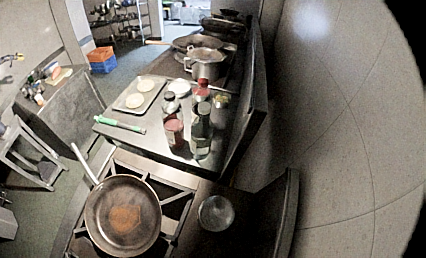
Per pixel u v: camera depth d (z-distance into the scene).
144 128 0.650
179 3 4.157
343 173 0.157
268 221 0.306
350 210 0.113
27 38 1.145
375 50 0.062
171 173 0.553
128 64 2.723
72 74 0.993
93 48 2.395
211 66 0.783
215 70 0.819
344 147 0.168
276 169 0.481
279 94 0.636
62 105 0.982
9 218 0.808
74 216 0.430
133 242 0.385
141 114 0.697
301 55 0.396
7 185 1.202
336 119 0.203
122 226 0.410
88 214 0.393
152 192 0.440
